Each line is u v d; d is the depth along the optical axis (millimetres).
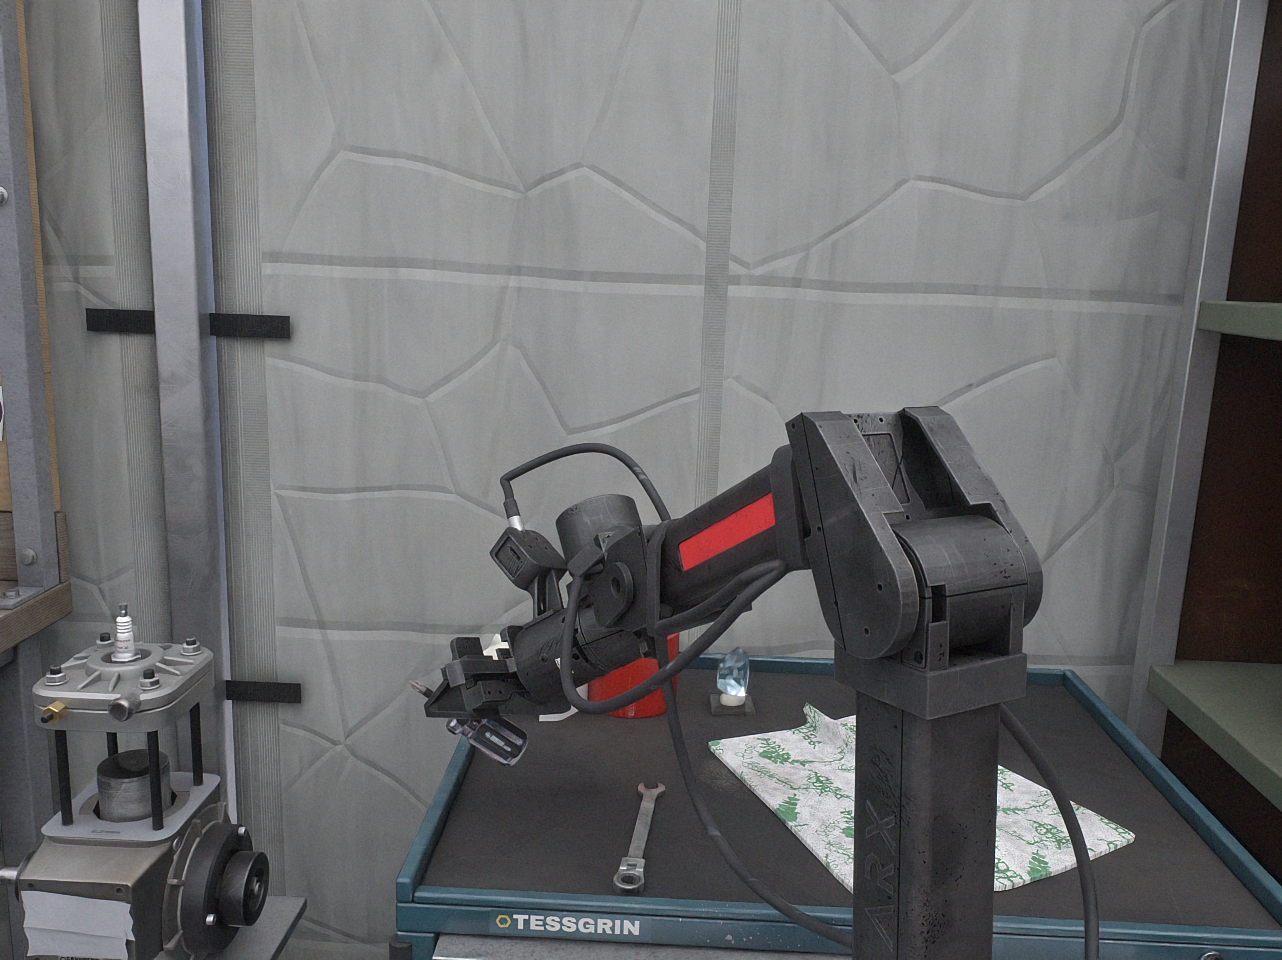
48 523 1173
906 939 483
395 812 1329
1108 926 720
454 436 1231
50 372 1170
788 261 1188
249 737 1307
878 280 1190
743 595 539
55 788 1337
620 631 744
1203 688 1099
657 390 1218
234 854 886
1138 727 1178
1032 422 1211
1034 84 1138
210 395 1207
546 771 918
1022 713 1075
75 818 849
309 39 1143
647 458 1232
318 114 1158
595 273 1190
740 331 1198
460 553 1258
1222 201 1064
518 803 863
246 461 1241
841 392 1227
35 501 1152
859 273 1195
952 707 463
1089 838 832
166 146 1132
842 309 1209
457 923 731
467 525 1252
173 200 1143
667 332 1207
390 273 1199
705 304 1195
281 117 1159
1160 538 1142
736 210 1172
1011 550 481
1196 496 1124
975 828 488
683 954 725
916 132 1152
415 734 1307
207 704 1257
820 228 1193
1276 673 1149
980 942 497
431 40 1145
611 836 818
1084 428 1210
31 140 1119
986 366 1207
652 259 1189
